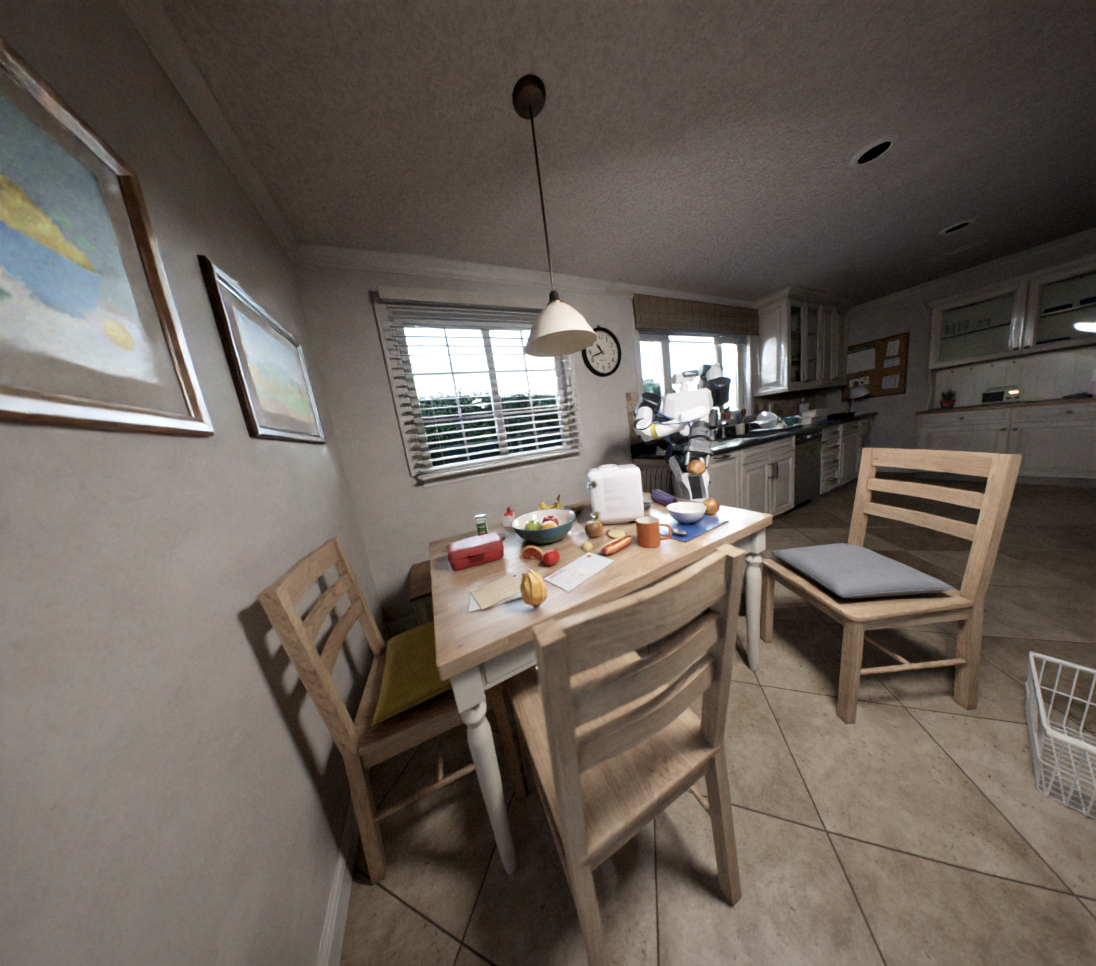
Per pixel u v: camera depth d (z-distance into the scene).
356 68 0.780
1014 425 2.607
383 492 1.687
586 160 1.172
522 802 0.859
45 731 0.276
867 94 1.032
